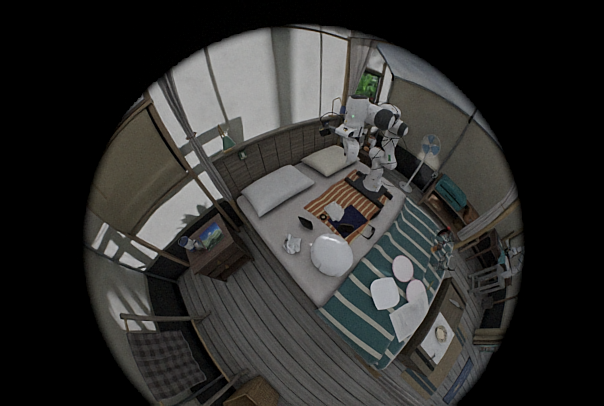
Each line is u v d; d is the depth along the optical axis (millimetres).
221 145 815
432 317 826
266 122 895
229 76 389
